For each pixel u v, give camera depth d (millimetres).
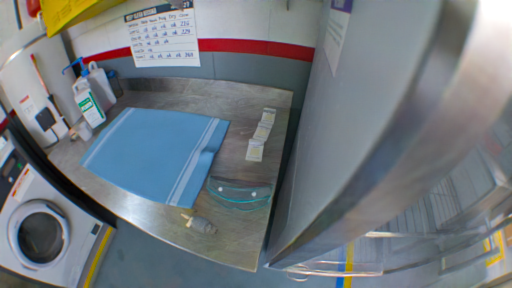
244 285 942
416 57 55
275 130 645
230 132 629
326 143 220
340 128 171
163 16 529
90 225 840
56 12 227
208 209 430
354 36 145
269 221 1279
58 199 585
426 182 75
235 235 388
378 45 94
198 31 574
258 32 544
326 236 169
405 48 62
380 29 88
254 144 588
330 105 231
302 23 486
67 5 221
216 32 569
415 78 61
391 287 827
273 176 509
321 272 575
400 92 71
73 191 1109
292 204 421
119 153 531
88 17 436
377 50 96
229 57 640
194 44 615
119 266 881
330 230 153
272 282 962
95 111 579
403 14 58
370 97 108
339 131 173
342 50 191
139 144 567
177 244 358
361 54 127
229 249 363
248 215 426
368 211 112
